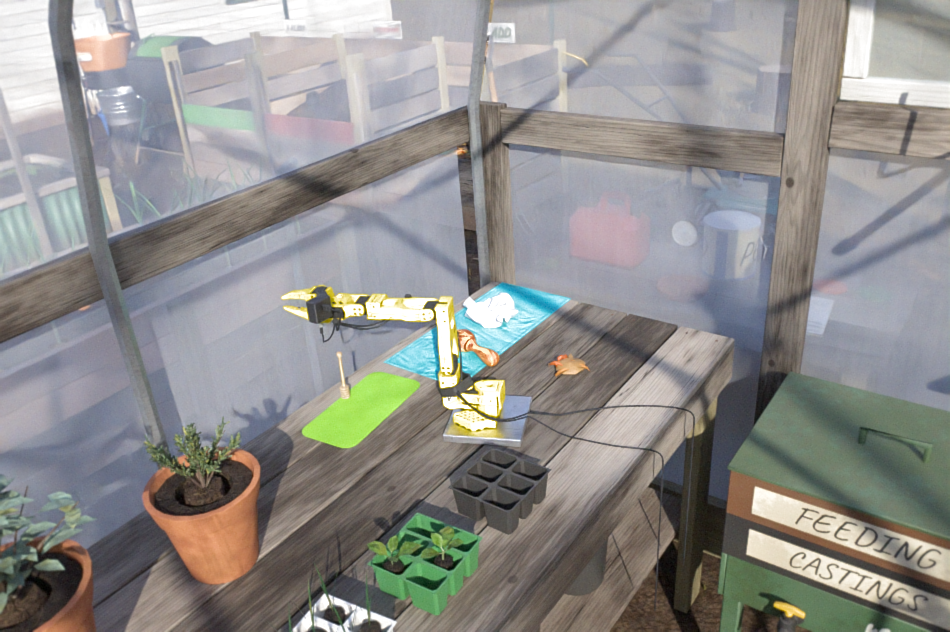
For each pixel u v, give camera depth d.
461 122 2.114
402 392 1.700
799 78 1.615
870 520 1.415
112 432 2.863
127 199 5.824
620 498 1.428
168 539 1.335
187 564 1.222
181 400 3.085
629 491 1.459
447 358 1.495
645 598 2.170
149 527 1.365
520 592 1.182
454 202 4.710
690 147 1.817
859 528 1.435
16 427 2.564
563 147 2.019
